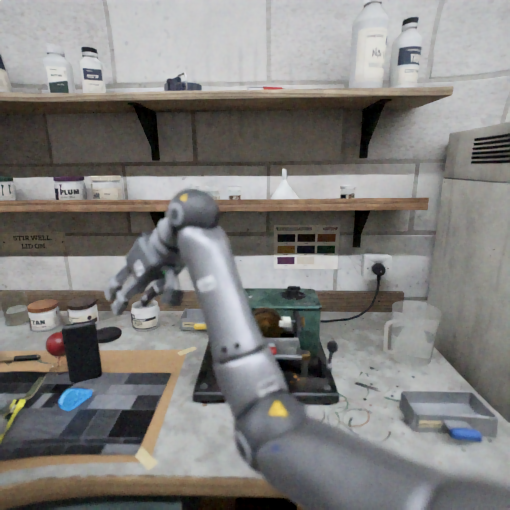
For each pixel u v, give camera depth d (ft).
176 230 1.572
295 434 1.227
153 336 3.275
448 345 3.249
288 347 2.390
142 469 1.852
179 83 2.774
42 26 3.227
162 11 3.148
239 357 1.429
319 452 1.041
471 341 2.894
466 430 1.953
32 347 3.107
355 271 3.724
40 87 3.359
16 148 3.512
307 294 2.823
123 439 2.042
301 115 3.337
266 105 3.031
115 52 3.247
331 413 2.249
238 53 3.216
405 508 0.764
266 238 3.664
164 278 1.862
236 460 1.901
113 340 3.208
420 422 2.059
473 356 2.869
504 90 3.229
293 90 2.678
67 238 3.743
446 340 3.285
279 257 3.704
